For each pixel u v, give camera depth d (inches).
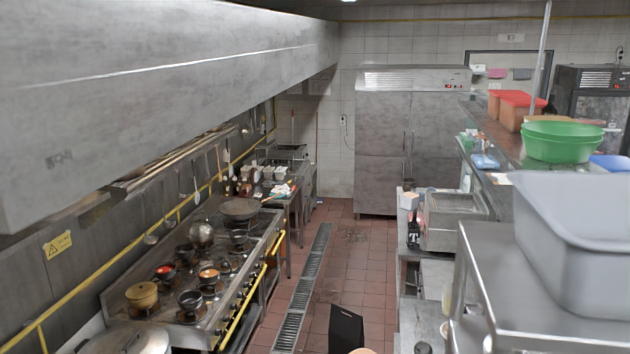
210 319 91.51
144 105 43.69
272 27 88.43
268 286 143.29
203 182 143.50
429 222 107.54
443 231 107.63
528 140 76.53
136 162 42.75
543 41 86.75
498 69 293.53
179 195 101.62
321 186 236.89
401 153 190.44
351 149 223.31
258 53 79.99
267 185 160.35
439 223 107.09
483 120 111.63
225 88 64.84
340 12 204.30
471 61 297.54
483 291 31.85
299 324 134.76
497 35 195.73
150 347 78.27
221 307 95.52
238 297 103.57
